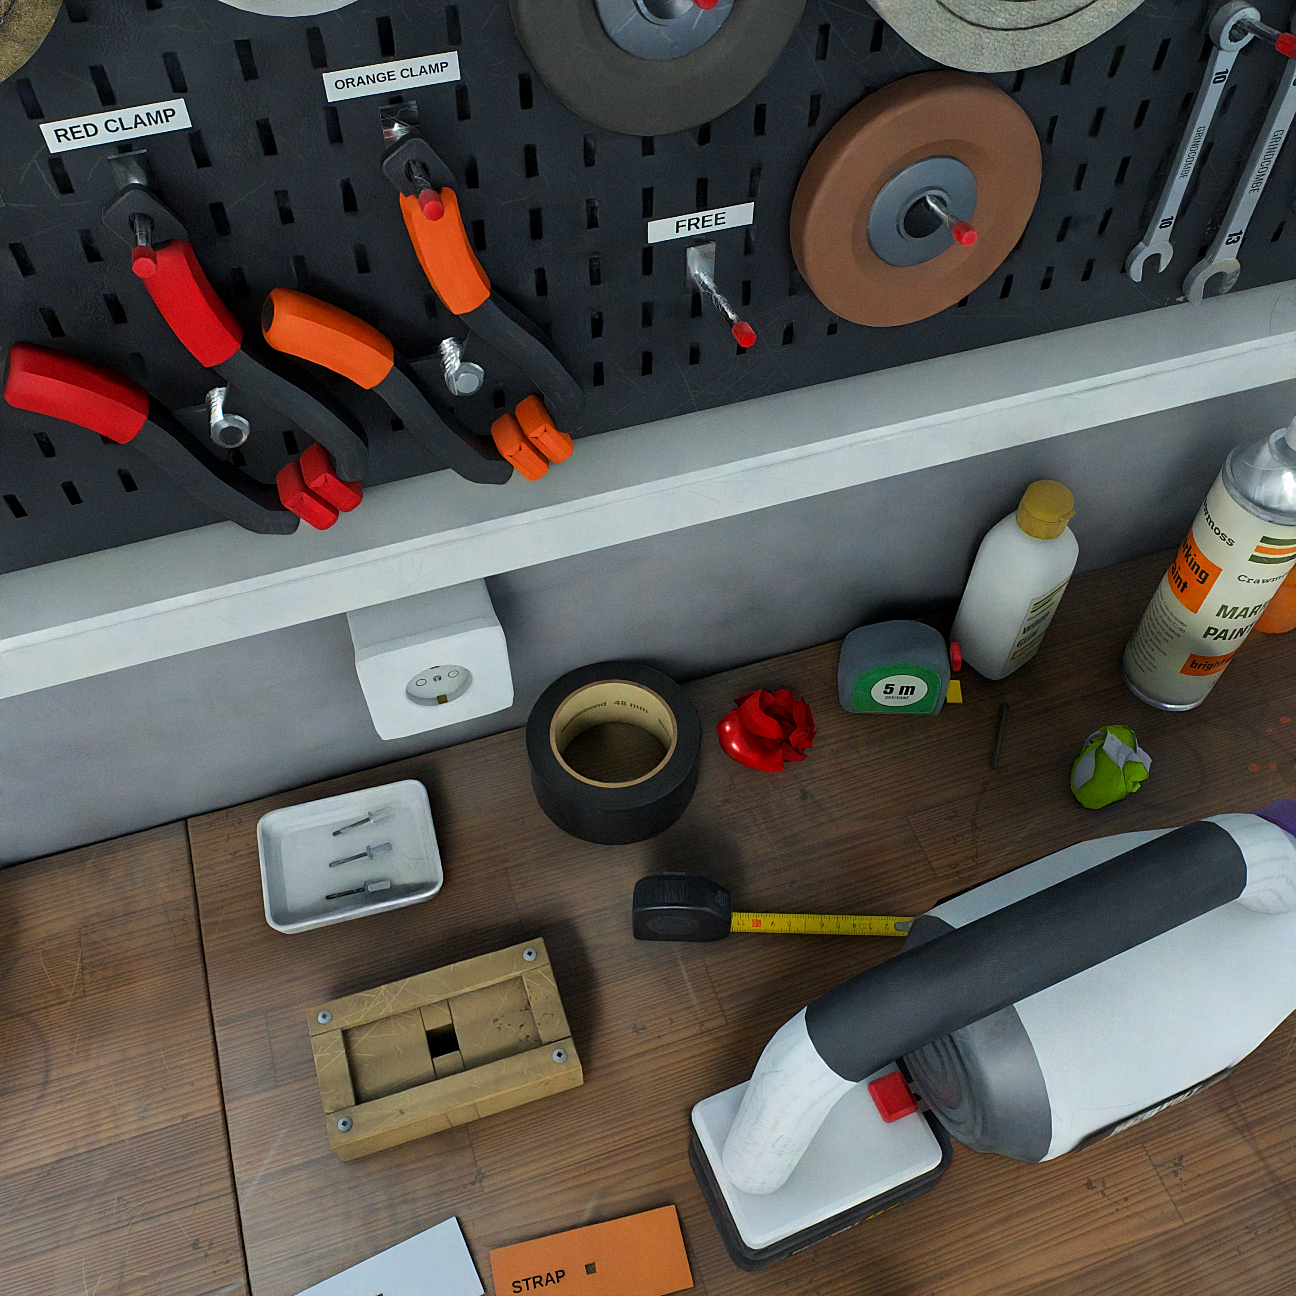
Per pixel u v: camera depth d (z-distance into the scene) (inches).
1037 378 25.88
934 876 30.35
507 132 18.69
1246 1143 26.50
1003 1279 24.89
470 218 19.67
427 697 28.07
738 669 34.08
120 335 19.23
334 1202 25.71
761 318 23.45
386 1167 26.15
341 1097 25.66
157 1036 27.79
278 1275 24.84
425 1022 26.88
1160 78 21.91
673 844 30.84
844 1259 25.12
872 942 29.31
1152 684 32.86
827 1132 23.40
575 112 17.66
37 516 21.47
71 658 22.30
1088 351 26.42
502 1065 26.10
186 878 30.16
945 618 35.19
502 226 19.99
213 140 17.27
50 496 21.23
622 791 29.59
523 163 19.20
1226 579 28.98
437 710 28.15
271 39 16.44
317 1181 25.96
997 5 18.35
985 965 17.81
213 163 17.54
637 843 30.85
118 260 18.22
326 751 31.07
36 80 15.82
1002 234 22.30
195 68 16.40
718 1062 27.58
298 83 17.04
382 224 19.24
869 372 25.63
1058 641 34.72
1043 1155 20.89
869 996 17.76
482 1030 26.79
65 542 22.15
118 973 28.68
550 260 20.83
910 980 17.75
